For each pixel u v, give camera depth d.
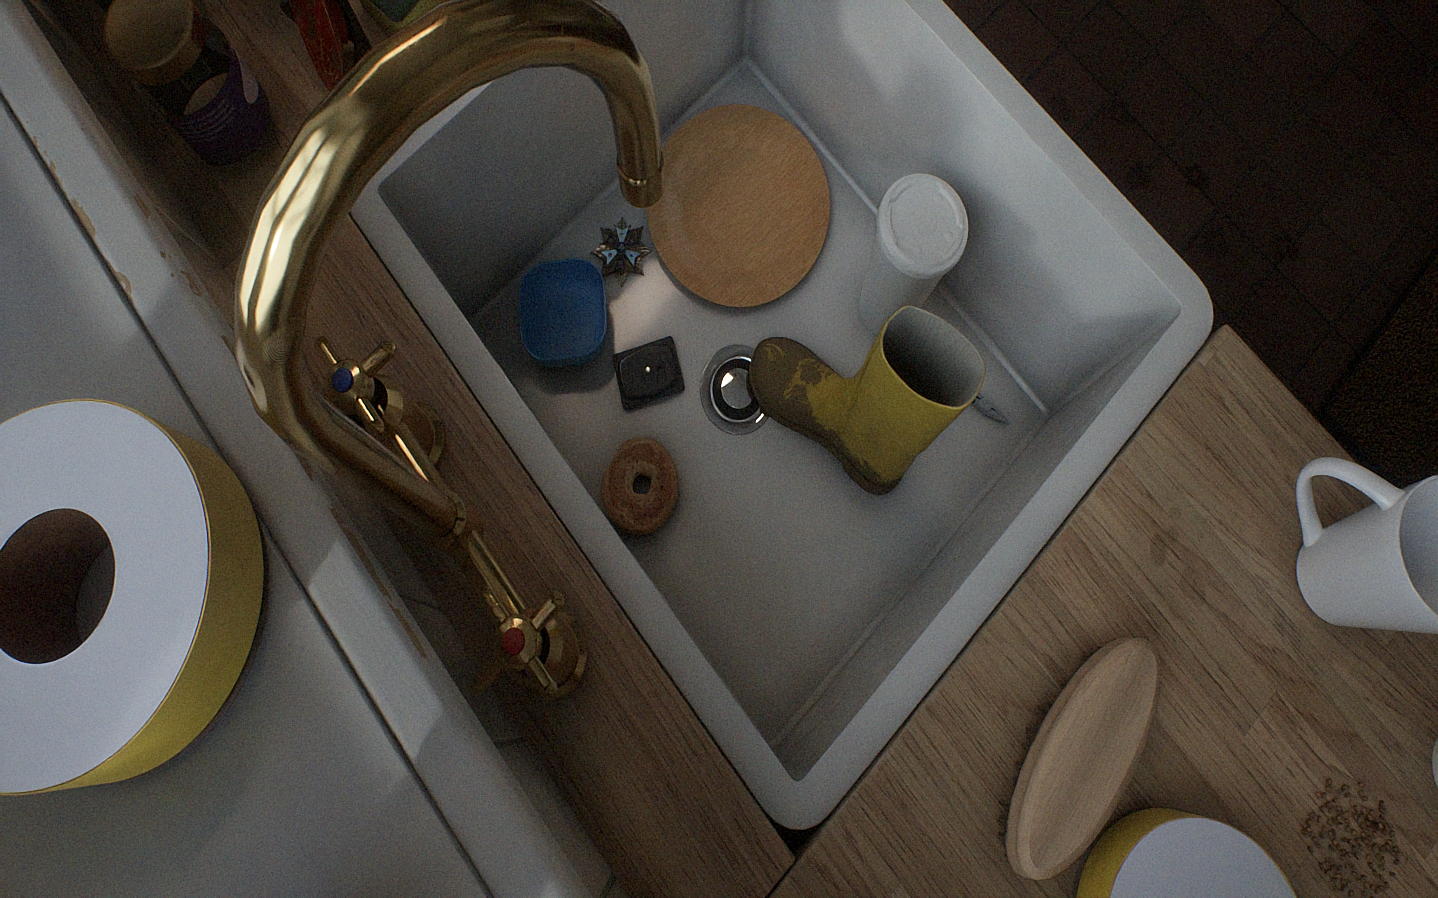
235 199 0.618
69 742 0.294
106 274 0.386
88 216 0.393
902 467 0.736
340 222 0.243
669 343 0.856
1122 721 0.492
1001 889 0.514
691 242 0.889
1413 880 0.518
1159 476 0.577
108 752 0.293
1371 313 1.593
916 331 0.634
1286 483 0.577
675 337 0.865
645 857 0.516
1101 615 0.554
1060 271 0.712
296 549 0.357
